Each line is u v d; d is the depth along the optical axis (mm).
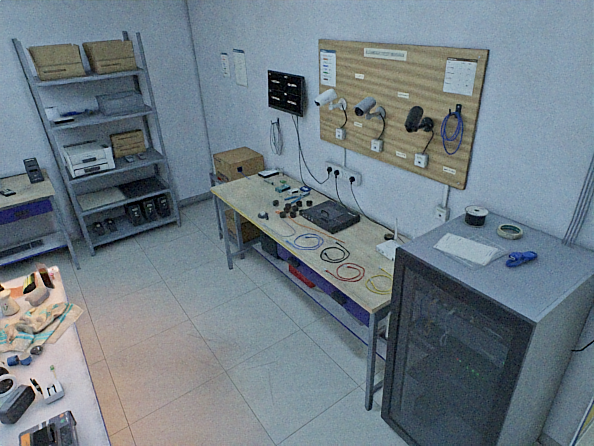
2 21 3126
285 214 2622
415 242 1643
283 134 3147
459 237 1656
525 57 1526
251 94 3370
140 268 3566
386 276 2021
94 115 3522
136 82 3852
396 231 2238
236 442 2108
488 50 1624
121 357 2658
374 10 2042
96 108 3735
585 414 1823
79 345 1750
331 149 2699
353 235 2395
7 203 3039
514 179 1712
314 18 2431
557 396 1871
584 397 1762
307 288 2967
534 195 1663
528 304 1289
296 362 2559
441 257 1541
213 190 3076
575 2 1346
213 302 3113
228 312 3004
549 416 1941
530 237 1640
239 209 2765
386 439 2089
